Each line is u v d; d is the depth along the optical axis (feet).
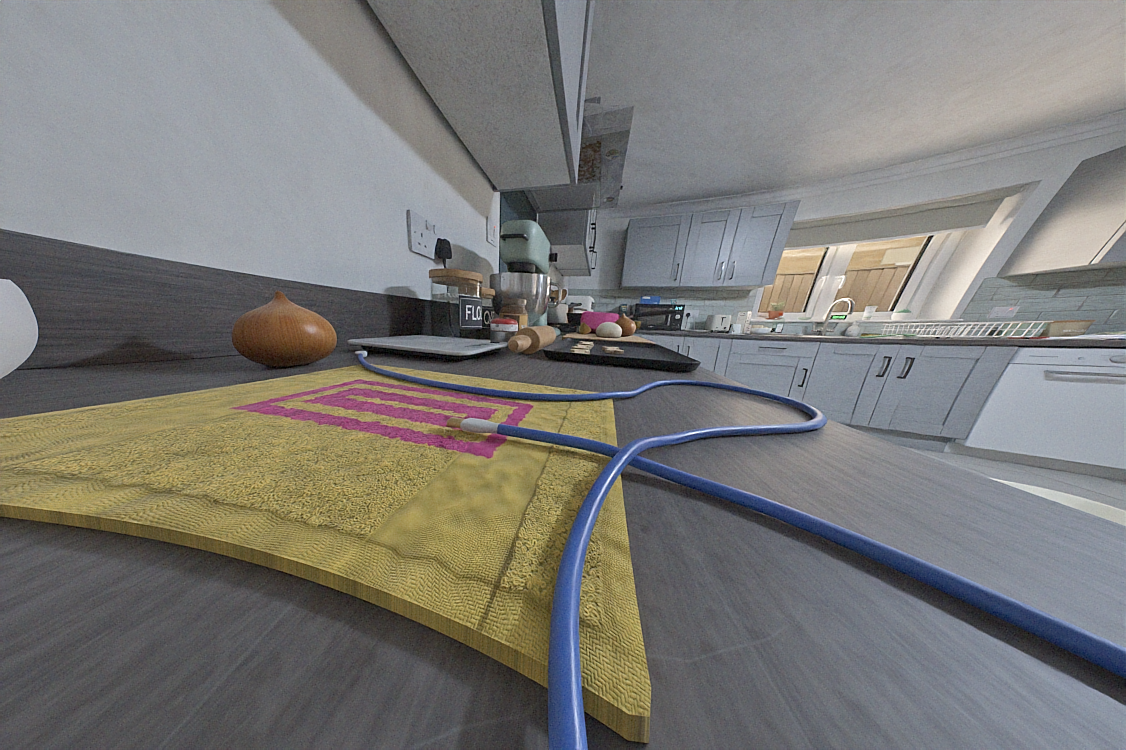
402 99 1.830
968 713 0.192
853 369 7.837
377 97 1.655
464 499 0.285
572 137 2.371
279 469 0.332
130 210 0.925
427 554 0.221
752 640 0.197
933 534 0.326
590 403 0.633
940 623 0.236
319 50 1.380
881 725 0.177
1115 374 6.905
